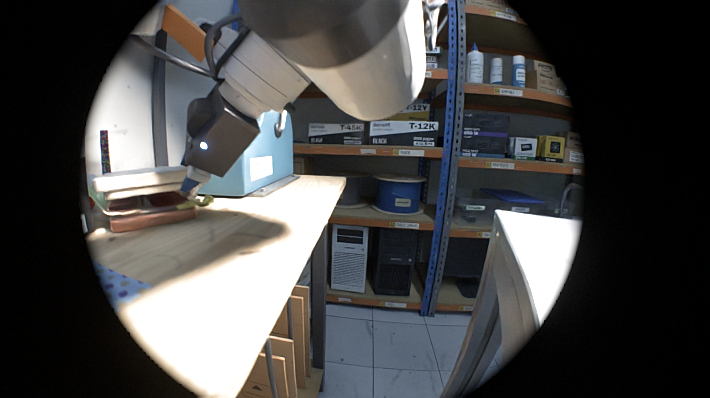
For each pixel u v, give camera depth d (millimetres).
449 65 966
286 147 584
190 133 222
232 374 89
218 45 198
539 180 1421
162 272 154
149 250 184
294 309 597
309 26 89
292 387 552
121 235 208
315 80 153
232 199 377
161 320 107
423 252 1647
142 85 656
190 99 892
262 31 101
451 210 1083
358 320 1189
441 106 1423
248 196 396
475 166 1031
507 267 158
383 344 1023
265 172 456
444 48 1352
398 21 102
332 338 1062
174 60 165
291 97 231
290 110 237
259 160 425
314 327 710
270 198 390
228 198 383
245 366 101
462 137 1051
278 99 219
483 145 1041
